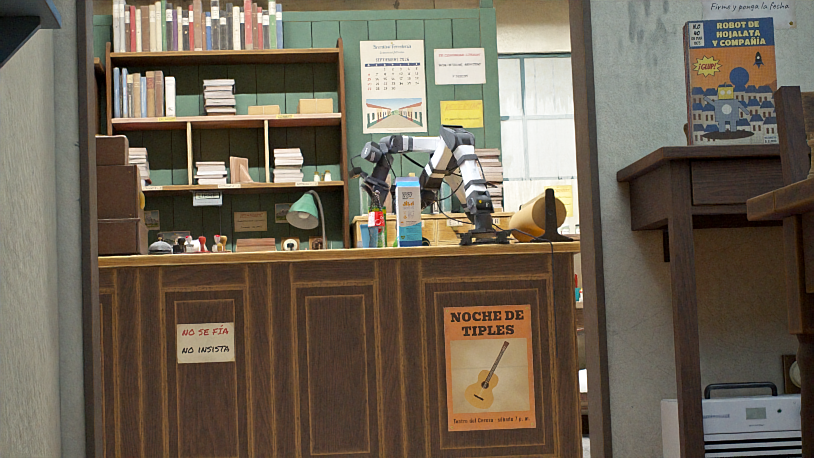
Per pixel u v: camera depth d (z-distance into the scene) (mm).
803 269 2052
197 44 7459
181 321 5533
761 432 3181
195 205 7409
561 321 5653
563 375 5637
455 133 5850
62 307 3414
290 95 7720
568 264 5673
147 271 5536
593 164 3535
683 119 3576
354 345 5580
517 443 5602
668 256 3541
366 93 7750
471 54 7815
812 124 2376
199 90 7682
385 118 7748
